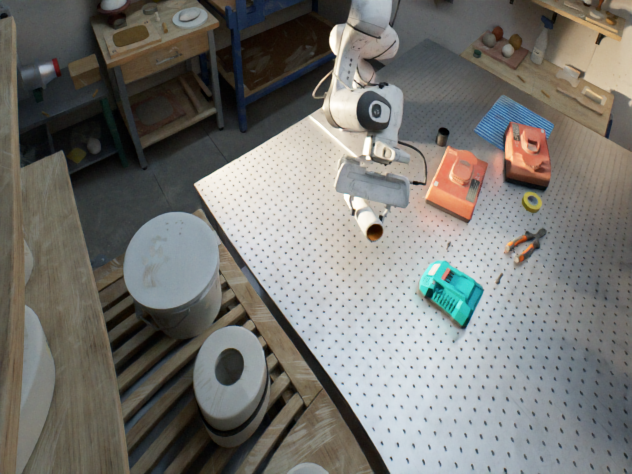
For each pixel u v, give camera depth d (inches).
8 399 7.01
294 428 23.68
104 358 15.58
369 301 34.17
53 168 24.89
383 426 25.09
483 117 59.67
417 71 70.65
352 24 37.69
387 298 34.44
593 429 25.51
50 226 20.95
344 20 132.86
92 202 72.63
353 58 39.52
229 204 43.79
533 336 30.45
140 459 22.11
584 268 35.94
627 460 24.43
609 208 42.57
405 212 44.12
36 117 64.27
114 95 91.20
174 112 90.88
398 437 24.59
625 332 30.92
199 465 25.70
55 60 69.69
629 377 28.18
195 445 22.70
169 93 96.91
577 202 43.73
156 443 22.69
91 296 17.83
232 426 21.12
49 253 19.49
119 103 91.93
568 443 24.81
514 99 63.71
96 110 90.75
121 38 73.89
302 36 121.67
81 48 83.23
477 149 53.42
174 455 26.06
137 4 89.32
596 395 27.18
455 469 23.41
